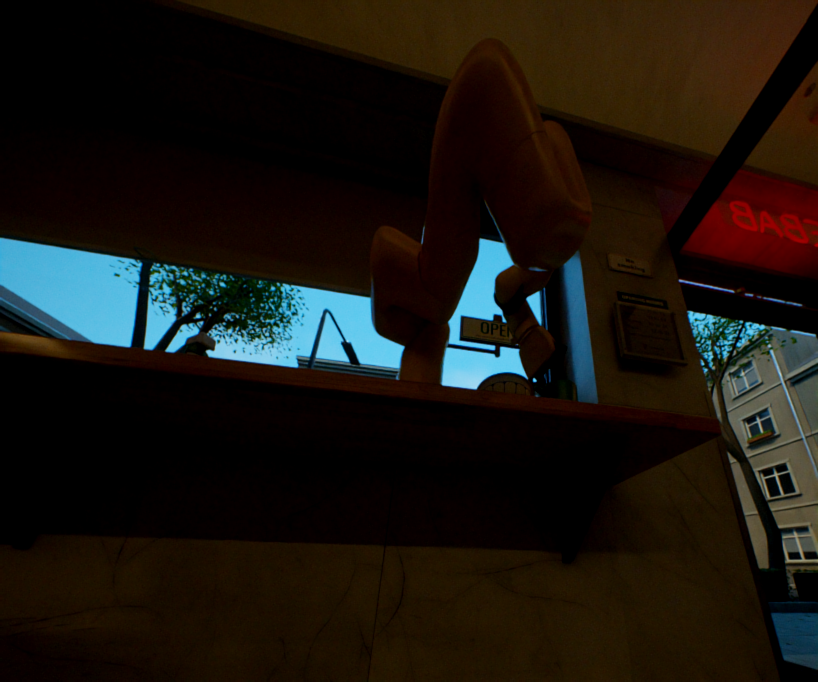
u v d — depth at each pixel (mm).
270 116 955
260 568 486
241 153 1016
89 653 416
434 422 381
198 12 805
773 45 929
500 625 522
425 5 878
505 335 810
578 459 499
